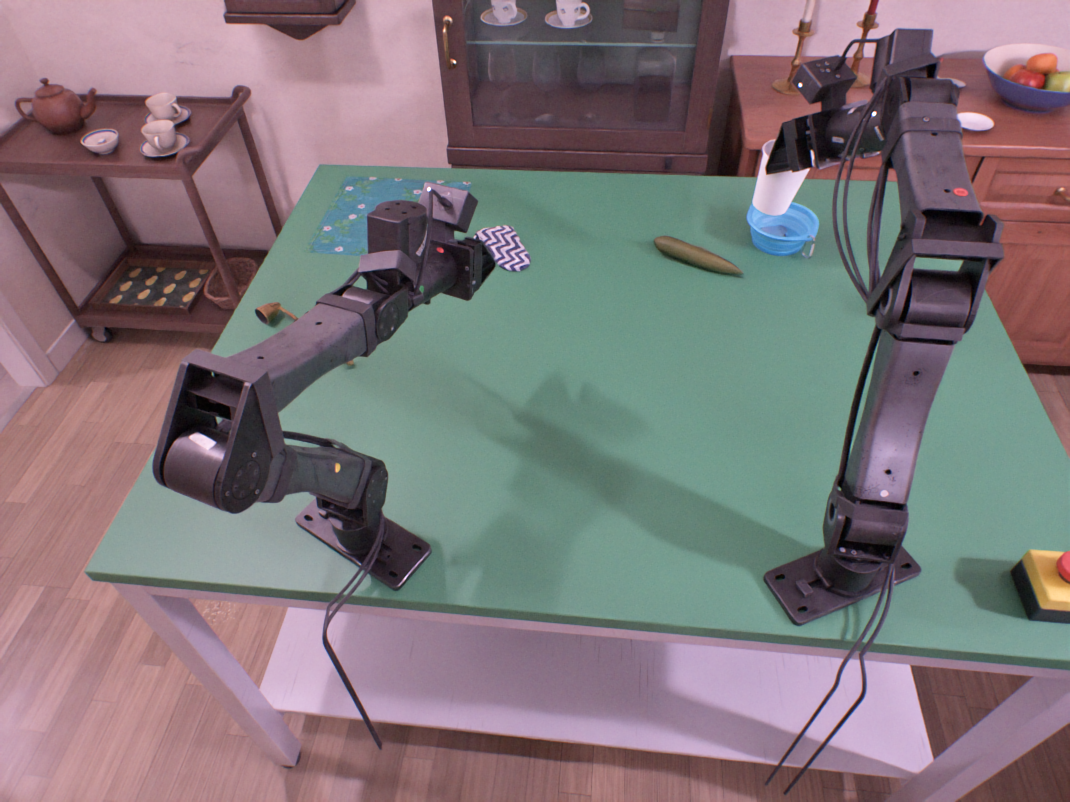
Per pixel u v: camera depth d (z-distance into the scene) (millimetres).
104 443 2290
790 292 1323
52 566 1995
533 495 1039
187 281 2623
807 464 1060
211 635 1213
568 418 1135
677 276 1365
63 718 1716
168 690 1753
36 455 2265
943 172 748
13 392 2456
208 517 1031
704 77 1702
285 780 1609
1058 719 998
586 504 1025
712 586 934
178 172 2011
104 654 1819
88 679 1777
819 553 942
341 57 2187
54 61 2304
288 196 2573
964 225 717
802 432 1101
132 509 1044
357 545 958
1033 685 1013
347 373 1218
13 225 2290
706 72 1693
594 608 919
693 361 1211
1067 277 1897
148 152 2080
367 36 2132
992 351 1205
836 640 883
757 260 1390
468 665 1532
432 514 1022
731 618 904
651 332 1262
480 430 1124
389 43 2139
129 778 1622
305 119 2349
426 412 1153
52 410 2394
